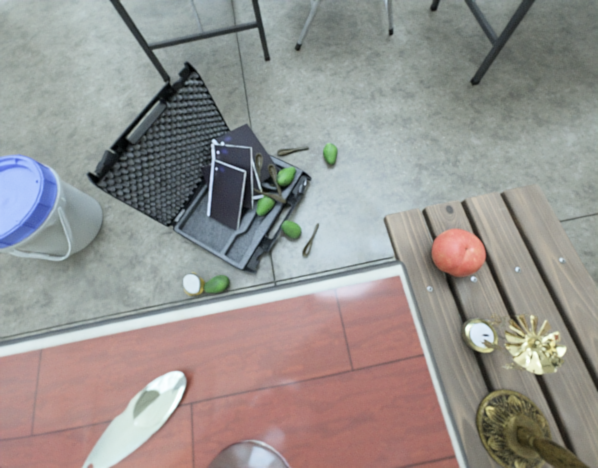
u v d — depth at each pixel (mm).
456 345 453
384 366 201
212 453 190
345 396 196
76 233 942
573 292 468
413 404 191
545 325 335
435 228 523
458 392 430
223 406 199
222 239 972
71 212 904
